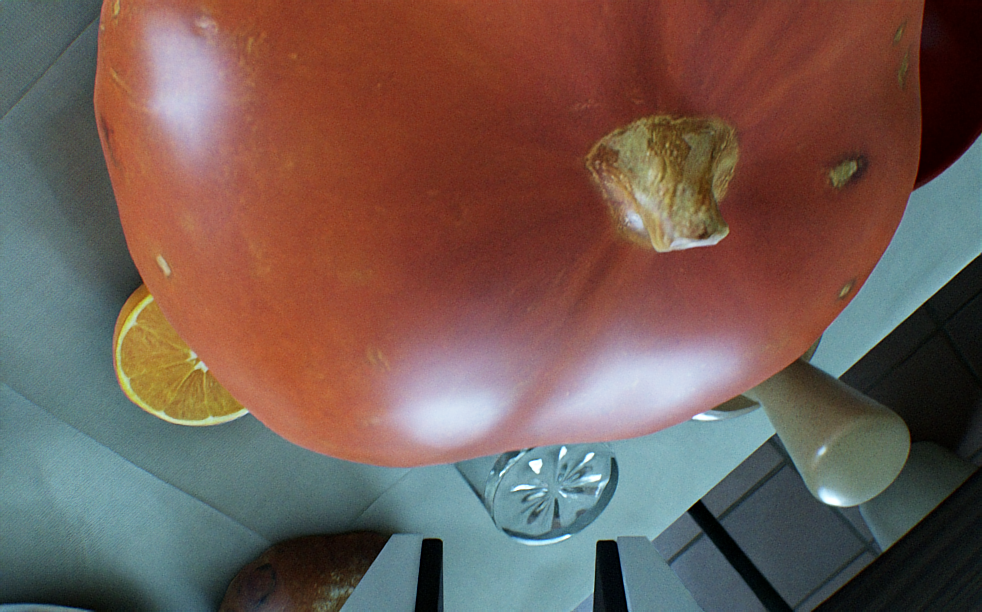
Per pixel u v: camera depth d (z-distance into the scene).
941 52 0.535
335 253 0.276
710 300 0.327
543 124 0.280
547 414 0.346
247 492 0.553
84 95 0.437
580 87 0.278
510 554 0.632
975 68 0.527
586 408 0.350
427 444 0.327
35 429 0.499
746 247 0.320
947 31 0.529
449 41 0.268
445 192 0.276
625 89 0.281
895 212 0.349
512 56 0.271
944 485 1.784
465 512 0.606
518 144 0.280
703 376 0.348
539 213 0.287
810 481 0.473
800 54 0.294
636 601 0.105
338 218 0.273
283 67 0.264
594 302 0.311
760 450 1.786
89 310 0.481
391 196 0.273
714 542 1.024
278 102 0.265
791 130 0.308
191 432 0.526
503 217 0.284
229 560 0.569
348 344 0.290
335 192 0.271
